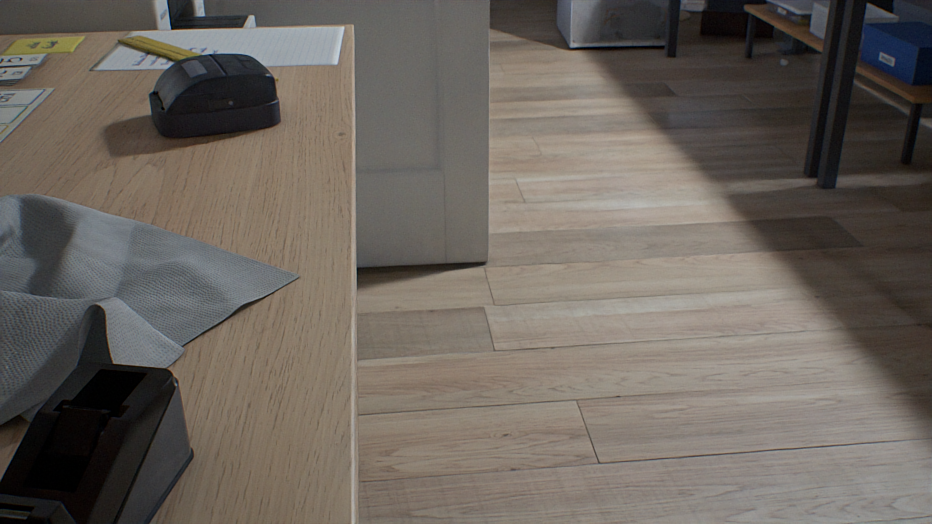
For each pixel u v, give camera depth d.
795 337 2.000
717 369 1.892
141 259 0.670
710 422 1.733
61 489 0.429
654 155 3.002
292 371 0.544
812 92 3.614
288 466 0.468
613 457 1.643
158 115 0.911
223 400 0.519
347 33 1.306
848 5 2.533
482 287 2.210
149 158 0.864
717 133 3.190
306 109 0.994
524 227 2.512
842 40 2.575
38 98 1.029
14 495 0.397
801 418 1.742
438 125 2.161
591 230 2.493
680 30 4.560
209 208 0.759
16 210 0.695
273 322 0.595
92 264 0.643
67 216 0.695
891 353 1.941
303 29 1.329
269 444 0.483
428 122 2.156
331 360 0.555
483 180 2.220
